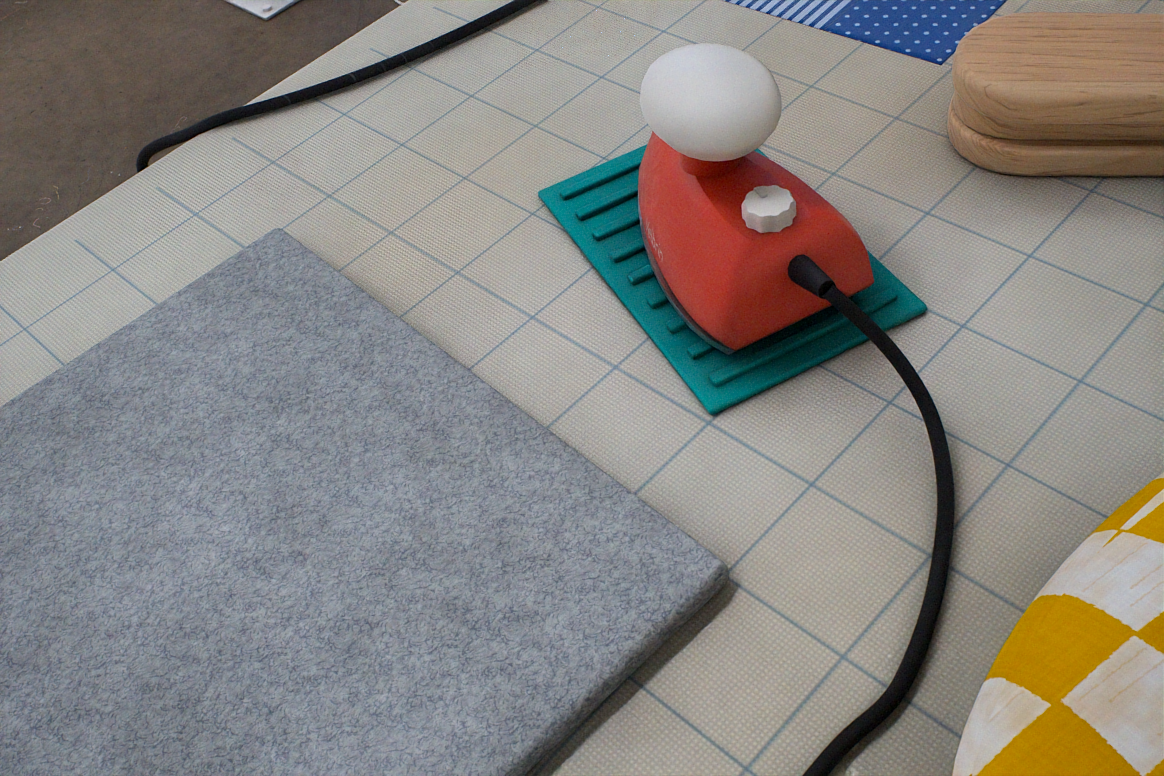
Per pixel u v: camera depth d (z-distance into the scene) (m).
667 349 0.495
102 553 0.459
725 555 0.428
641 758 0.382
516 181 0.593
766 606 0.412
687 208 0.481
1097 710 0.293
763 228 0.457
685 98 0.453
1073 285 0.488
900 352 0.445
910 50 0.613
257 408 0.498
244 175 0.633
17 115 2.476
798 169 0.564
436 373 0.495
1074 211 0.516
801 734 0.379
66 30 2.691
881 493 0.435
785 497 0.441
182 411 0.504
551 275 0.542
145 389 0.517
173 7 2.683
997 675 0.321
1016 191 0.531
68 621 0.440
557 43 0.671
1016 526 0.417
